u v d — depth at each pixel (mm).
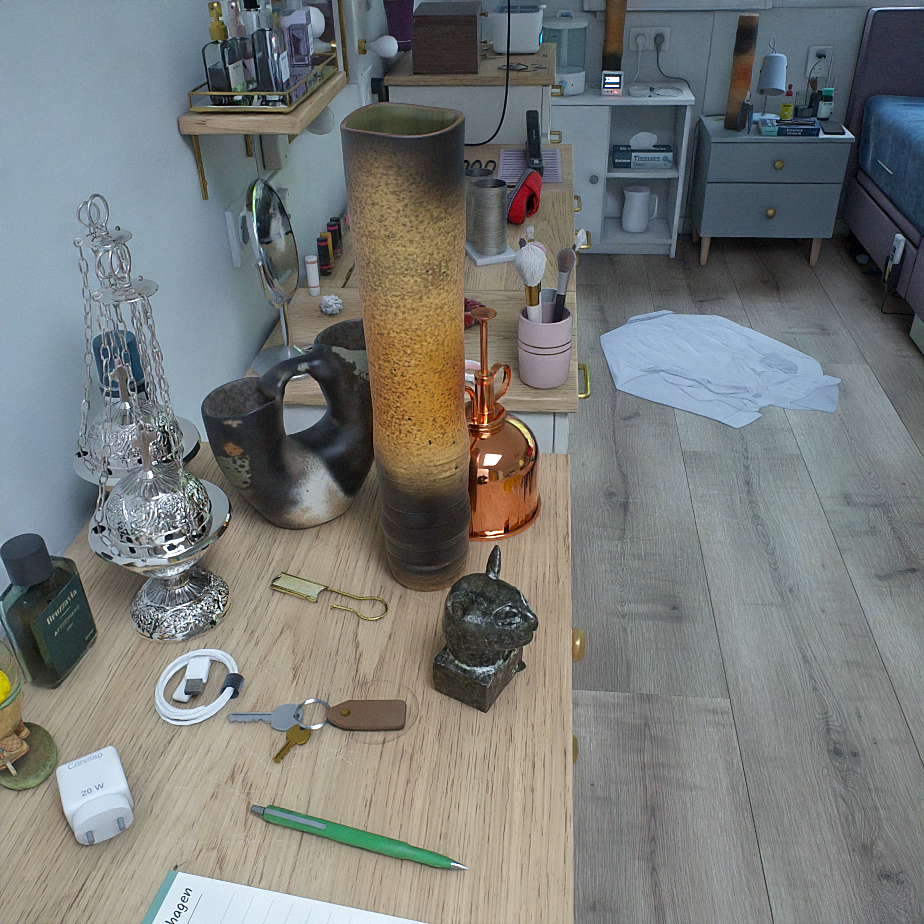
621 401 2731
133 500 671
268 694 679
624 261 3664
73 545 834
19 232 769
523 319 1217
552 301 1347
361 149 558
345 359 793
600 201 3563
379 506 873
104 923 535
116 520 674
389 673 694
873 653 1856
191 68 1117
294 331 1434
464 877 554
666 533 2198
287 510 821
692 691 1783
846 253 3680
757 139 3277
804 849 1497
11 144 753
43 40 795
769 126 3279
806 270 3542
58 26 818
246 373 1321
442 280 608
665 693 1781
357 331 852
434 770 619
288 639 727
